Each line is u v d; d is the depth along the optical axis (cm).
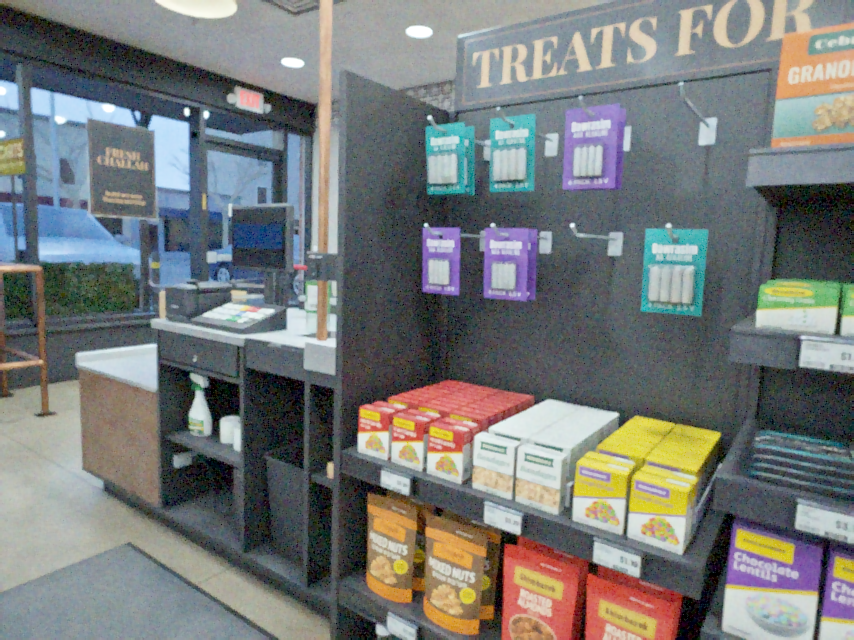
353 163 98.9
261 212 197.0
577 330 109.3
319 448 168.1
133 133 482.7
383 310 109.6
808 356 59.5
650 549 72.3
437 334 125.9
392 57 468.6
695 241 80.3
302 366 164.1
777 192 71.8
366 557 112.9
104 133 463.9
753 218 90.7
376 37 426.0
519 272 97.1
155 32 433.9
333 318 234.0
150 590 183.5
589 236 91.3
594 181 88.6
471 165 105.2
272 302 205.3
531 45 110.9
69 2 385.6
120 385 228.5
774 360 62.3
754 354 63.4
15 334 416.7
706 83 93.2
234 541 194.9
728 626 68.8
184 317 200.8
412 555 100.1
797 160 59.8
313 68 505.3
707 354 96.1
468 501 87.7
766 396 91.5
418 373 121.4
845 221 83.8
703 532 77.4
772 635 66.0
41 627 164.5
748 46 89.7
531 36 110.8
